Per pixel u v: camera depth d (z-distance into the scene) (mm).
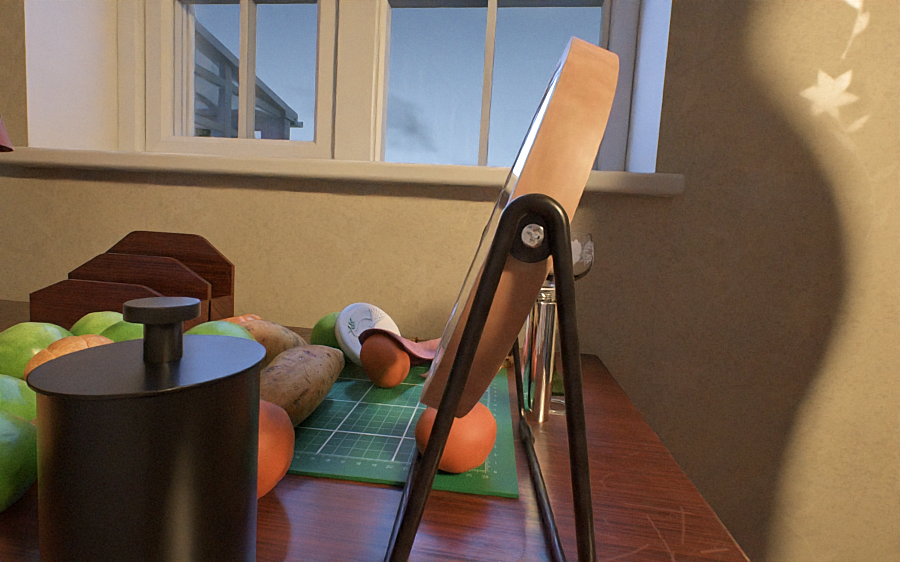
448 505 219
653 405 566
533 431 310
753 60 518
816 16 505
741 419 553
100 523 122
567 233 109
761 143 524
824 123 513
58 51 690
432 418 241
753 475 556
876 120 506
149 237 541
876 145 508
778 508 556
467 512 215
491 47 719
